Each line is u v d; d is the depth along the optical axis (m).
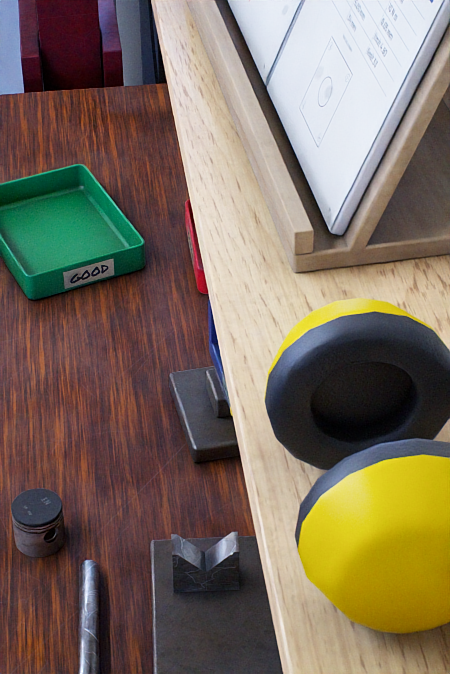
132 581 1.130
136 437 1.254
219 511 1.187
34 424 1.268
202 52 0.939
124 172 1.572
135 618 1.102
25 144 1.616
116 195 1.538
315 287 0.749
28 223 1.495
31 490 1.155
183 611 1.086
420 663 0.565
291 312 0.733
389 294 0.744
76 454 1.239
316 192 0.780
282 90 0.847
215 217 0.797
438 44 0.703
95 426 1.265
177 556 1.077
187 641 1.065
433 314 0.731
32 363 1.330
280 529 0.620
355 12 0.776
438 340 0.610
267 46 0.880
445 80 0.704
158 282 1.422
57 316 1.382
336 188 0.759
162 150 1.606
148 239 1.477
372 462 0.539
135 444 1.248
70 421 1.270
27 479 1.216
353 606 0.547
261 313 0.733
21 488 1.208
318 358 0.599
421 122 0.716
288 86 0.840
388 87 0.726
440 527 0.528
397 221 0.772
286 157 0.821
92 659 1.054
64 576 1.134
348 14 0.783
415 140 0.721
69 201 1.525
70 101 1.687
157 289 1.414
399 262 0.765
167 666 1.048
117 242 1.469
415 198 0.789
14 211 1.512
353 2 0.780
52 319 1.379
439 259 0.767
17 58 3.357
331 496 0.541
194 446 1.220
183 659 1.052
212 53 0.915
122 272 1.426
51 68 1.763
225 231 0.787
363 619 0.552
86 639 1.067
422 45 0.703
